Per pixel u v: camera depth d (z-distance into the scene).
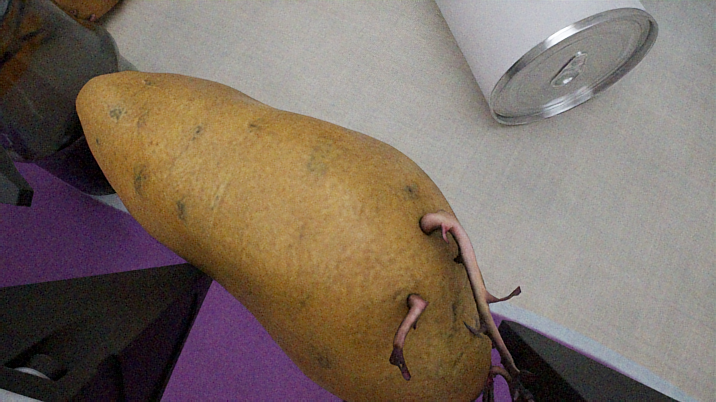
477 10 0.176
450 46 0.238
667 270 0.191
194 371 0.200
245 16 0.259
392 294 0.073
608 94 0.221
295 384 0.194
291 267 0.073
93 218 0.229
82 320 0.061
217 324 0.206
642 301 0.189
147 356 0.067
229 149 0.080
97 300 0.069
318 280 0.072
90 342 0.059
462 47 0.198
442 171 0.217
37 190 0.239
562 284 0.195
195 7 0.266
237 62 0.249
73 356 0.056
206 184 0.080
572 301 0.193
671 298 0.188
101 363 0.052
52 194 0.237
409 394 0.080
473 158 0.218
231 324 0.205
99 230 0.227
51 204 0.235
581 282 0.195
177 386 0.199
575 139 0.215
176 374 0.200
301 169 0.077
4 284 0.223
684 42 0.226
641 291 0.190
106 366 0.054
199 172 0.080
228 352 0.201
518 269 0.199
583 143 0.214
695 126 0.211
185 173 0.081
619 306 0.189
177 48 0.258
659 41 0.228
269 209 0.076
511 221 0.206
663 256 0.194
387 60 0.239
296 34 0.251
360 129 0.228
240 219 0.077
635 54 0.186
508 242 0.204
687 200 0.200
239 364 0.199
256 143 0.080
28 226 0.232
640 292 0.190
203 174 0.080
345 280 0.072
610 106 0.219
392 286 0.073
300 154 0.078
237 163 0.079
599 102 0.220
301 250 0.073
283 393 0.193
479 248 0.204
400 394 0.080
